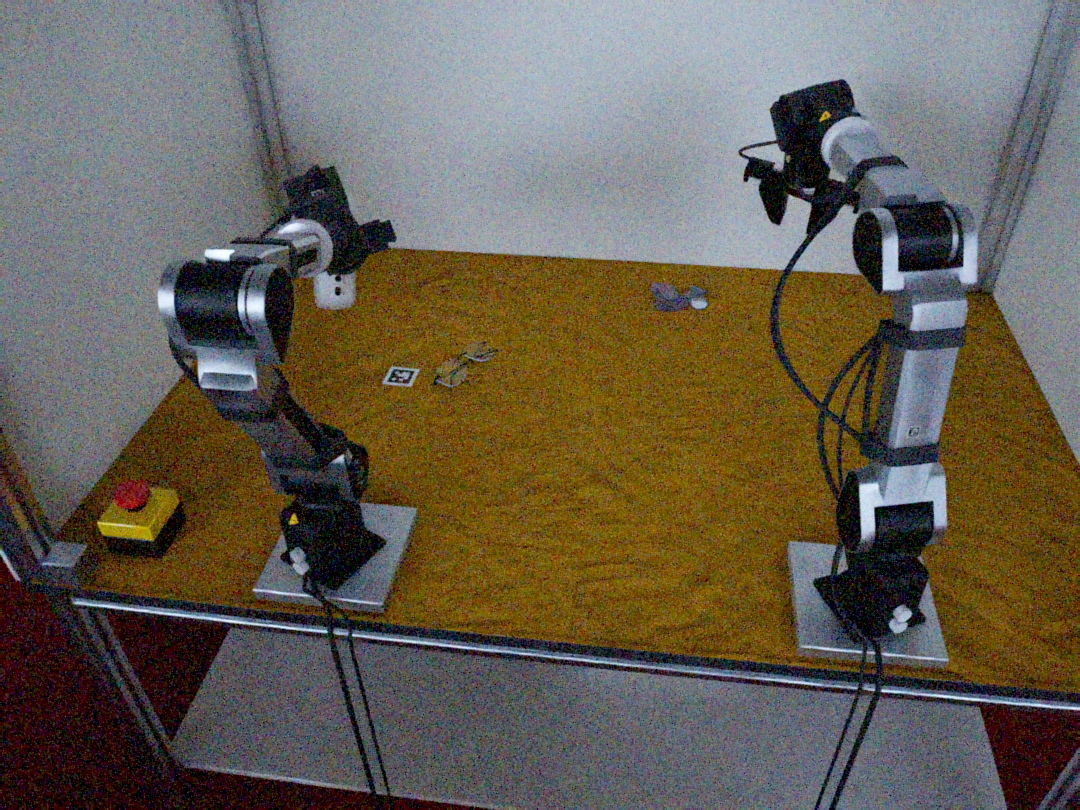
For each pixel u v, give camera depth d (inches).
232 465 46.24
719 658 36.37
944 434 47.69
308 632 39.82
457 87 57.46
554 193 61.19
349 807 59.59
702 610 38.31
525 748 53.27
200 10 51.48
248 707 55.64
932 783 51.06
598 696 56.13
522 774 51.91
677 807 50.18
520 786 51.31
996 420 48.61
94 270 43.69
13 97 37.16
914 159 56.27
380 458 46.58
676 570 40.17
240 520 42.98
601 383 51.75
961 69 52.50
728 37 53.27
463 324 57.05
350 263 36.98
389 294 60.21
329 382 52.10
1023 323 53.97
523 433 48.13
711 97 55.65
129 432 47.79
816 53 53.13
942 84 53.20
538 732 54.12
